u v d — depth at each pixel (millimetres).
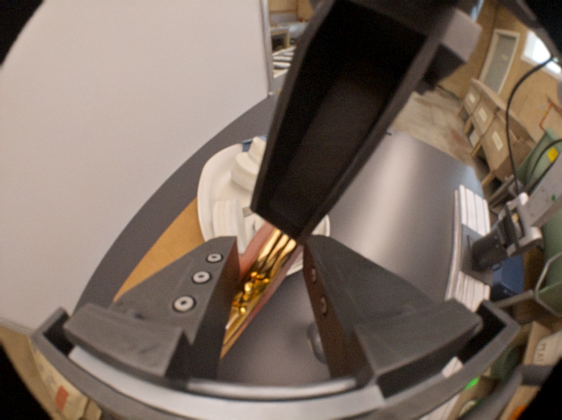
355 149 59
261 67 634
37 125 117
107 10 115
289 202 76
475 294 237
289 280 343
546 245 298
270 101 732
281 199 77
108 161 319
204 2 286
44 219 185
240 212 350
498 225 215
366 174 478
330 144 62
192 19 301
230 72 526
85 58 149
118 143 326
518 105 923
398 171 481
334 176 65
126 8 148
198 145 571
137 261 368
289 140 55
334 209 424
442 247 347
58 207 219
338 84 53
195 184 491
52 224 208
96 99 226
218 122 601
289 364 255
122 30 181
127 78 267
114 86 249
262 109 694
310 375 241
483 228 316
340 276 63
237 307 80
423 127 1905
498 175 1042
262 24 497
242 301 77
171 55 327
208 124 566
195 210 438
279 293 330
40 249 175
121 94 275
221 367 250
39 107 105
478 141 1446
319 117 60
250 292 77
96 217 330
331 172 65
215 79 493
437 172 476
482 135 1350
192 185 490
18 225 111
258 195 62
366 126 55
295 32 3035
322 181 68
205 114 535
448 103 2487
